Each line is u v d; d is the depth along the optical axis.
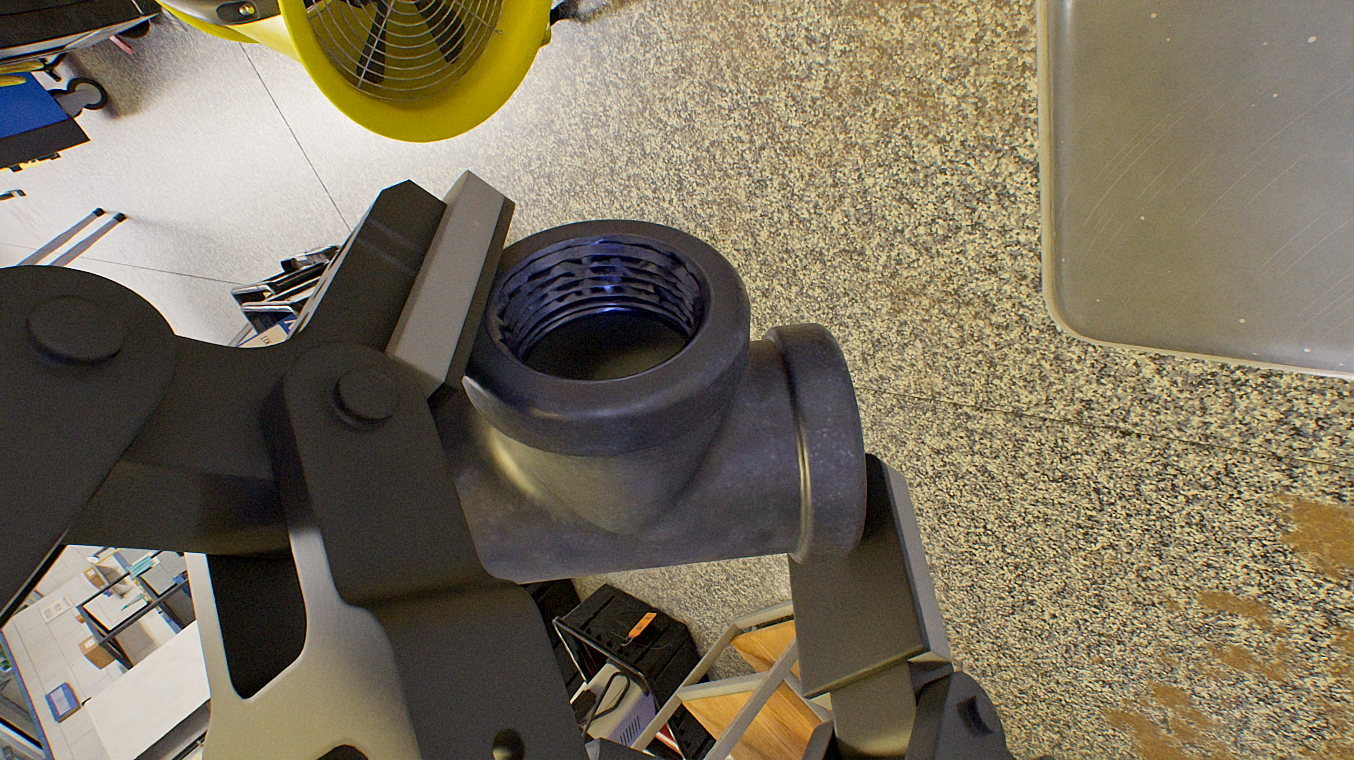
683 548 0.112
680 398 0.088
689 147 1.139
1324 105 0.239
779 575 1.735
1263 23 0.236
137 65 2.386
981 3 0.779
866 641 0.116
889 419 1.210
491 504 0.105
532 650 0.057
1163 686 1.183
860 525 0.109
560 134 1.309
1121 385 0.929
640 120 1.170
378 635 0.051
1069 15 0.267
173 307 4.255
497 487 0.105
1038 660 1.334
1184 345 0.311
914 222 0.973
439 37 1.016
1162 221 0.285
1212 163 0.264
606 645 2.243
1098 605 1.168
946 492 1.229
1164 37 0.252
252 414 0.064
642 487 0.101
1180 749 1.242
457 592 0.058
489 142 1.454
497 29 1.063
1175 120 0.264
